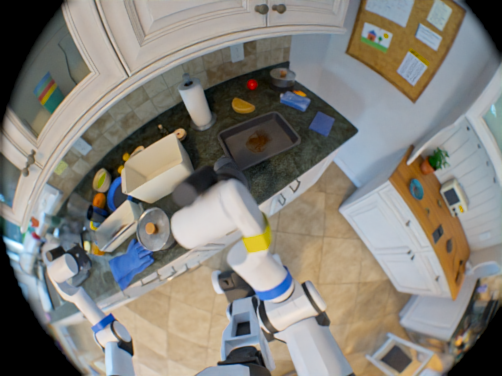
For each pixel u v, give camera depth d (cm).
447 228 53.6
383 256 105.4
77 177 46.9
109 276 40.7
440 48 25.8
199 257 94.7
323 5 31.5
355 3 47.0
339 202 151.2
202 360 78.6
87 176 52.0
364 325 94.2
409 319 72.7
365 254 127.9
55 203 35.6
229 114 77.0
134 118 56.8
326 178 162.3
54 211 37.6
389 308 98.2
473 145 33.8
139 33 16.8
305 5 30.3
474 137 31.1
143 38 18.5
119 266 42.4
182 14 19.4
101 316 16.8
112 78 20.2
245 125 69.6
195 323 99.3
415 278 72.7
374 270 119.9
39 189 12.9
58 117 12.9
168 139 54.1
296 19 34.2
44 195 30.3
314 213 146.8
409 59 48.4
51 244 27.9
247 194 23.0
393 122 86.2
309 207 149.3
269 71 85.3
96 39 10.1
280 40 69.5
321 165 97.0
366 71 80.8
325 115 76.6
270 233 21.8
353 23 60.8
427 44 31.6
